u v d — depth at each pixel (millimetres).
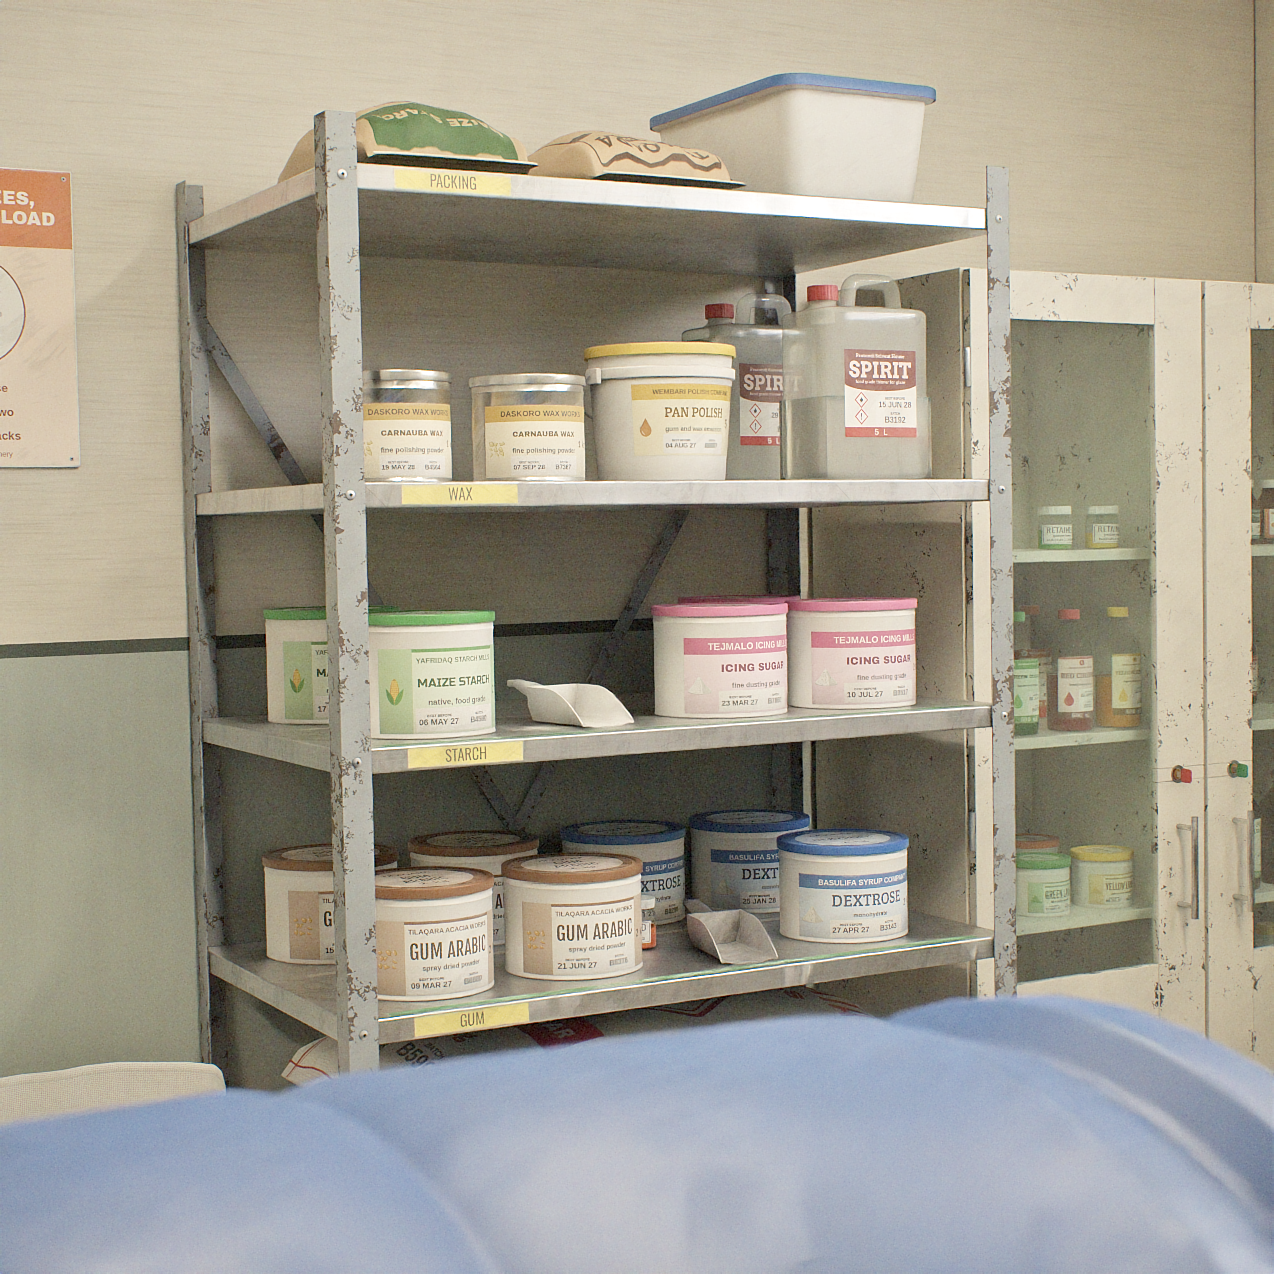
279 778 3265
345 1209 594
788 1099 691
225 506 3017
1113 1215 655
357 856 2671
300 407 3261
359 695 2665
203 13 3167
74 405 3087
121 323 3124
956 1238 629
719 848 3406
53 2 3061
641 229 3044
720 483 2912
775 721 2969
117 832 3147
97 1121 663
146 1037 3179
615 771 3547
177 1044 3202
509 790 3454
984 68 3864
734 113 3169
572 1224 601
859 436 3095
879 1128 676
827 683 3135
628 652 3551
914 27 3786
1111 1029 787
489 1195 613
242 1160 618
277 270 3235
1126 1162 681
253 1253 569
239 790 3235
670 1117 669
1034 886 3534
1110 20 4001
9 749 3067
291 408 3254
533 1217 602
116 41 3106
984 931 3209
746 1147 654
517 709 3238
